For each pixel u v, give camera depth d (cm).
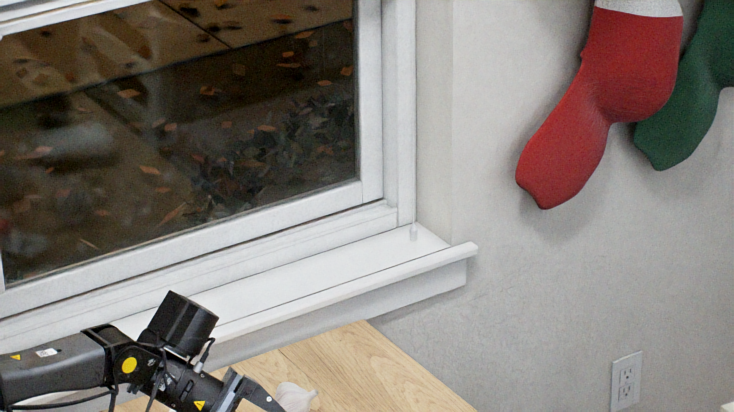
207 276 284.0
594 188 309.6
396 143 294.7
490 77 286.2
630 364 333.1
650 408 342.4
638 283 325.9
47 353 213.6
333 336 281.9
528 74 290.5
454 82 282.5
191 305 223.1
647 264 325.2
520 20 284.9
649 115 297.4
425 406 264.4
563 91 296.3
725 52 306.5
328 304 283.3
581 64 291.3
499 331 310.9
